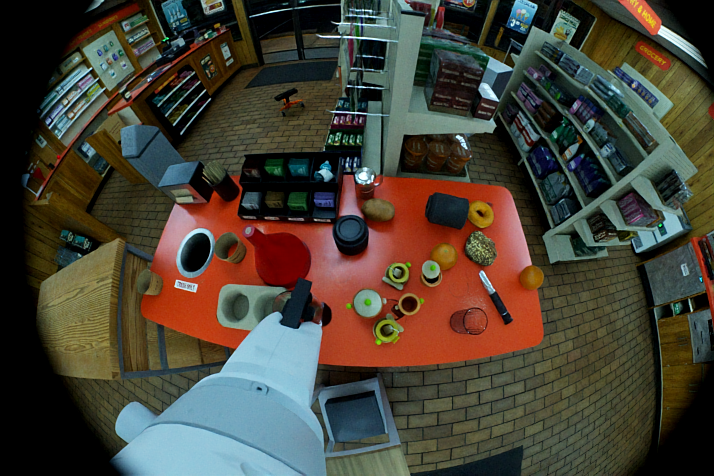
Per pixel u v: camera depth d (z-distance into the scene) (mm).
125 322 358
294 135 2052
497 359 1167
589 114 1149
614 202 967
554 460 696
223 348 879
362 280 551
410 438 907
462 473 752
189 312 448
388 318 492
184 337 697
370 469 296
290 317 133
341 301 520
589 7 1454
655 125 665
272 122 2163
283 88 2584
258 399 56
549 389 1025
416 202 682
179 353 652
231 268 530
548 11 1885
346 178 710
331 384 1060
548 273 1491
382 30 932
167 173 529
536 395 1014
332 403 826
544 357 1154
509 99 2242
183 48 1633
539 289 1421
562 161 1454
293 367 81
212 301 477
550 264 1533
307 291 152
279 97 2045
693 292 688
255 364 72
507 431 897
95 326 253
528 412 954
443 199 576
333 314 503
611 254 1624
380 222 638
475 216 630
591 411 860
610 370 1019
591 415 840
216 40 2079
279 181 620
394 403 1025
